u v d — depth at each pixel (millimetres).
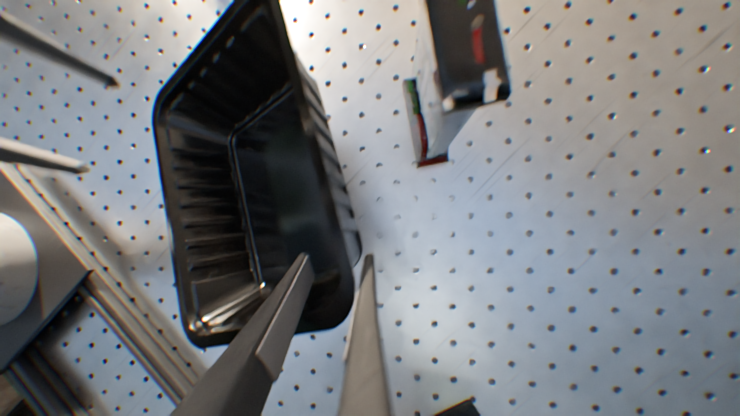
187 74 172
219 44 157
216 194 204
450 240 245
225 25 149
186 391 256
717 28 220
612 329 227
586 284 230
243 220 210
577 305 231
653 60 226
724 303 217
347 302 104
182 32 282
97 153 294
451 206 245
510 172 239
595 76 231
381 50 255
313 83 172
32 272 267
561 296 233
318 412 259
